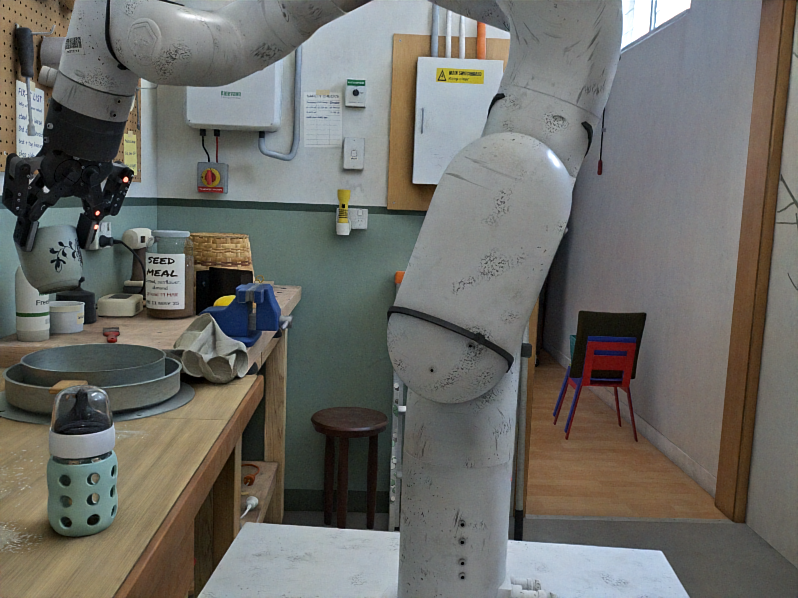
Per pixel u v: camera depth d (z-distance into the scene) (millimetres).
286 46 751
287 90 2742
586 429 4176
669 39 3946
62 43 1710
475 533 607
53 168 764
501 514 620
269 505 2798
